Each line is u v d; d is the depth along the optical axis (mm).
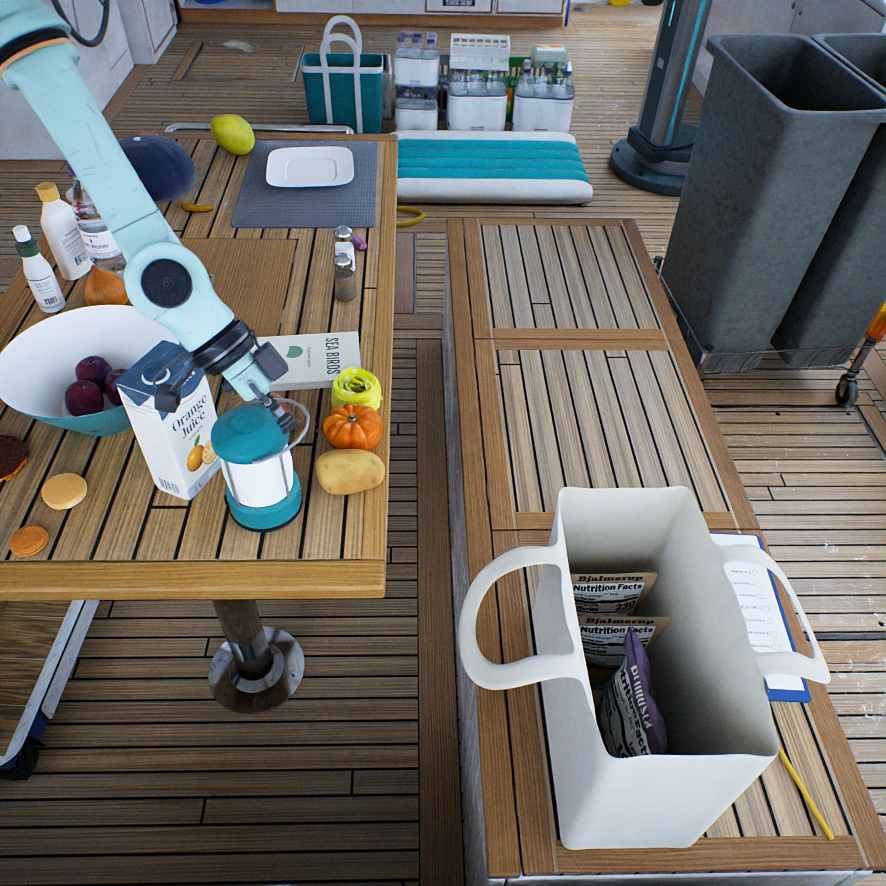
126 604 1710
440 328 2457
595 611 1088
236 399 1027
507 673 831
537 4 4470
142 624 1675
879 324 2502
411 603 1727
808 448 2105
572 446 1478
